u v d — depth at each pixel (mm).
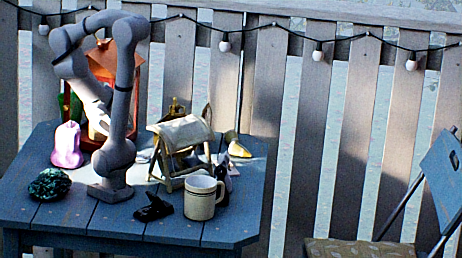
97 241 2554
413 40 3090
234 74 3191
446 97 3144
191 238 2469
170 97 3242
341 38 3143
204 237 2478
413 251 2967
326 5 3110
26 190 2646
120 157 2600
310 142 3247
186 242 2471
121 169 2651
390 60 3143
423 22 3044
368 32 3088
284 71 3170
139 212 2539
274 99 3207
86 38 3199
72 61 2588
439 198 2708
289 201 3330
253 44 3171
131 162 2679
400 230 3326
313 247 2941
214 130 3267
